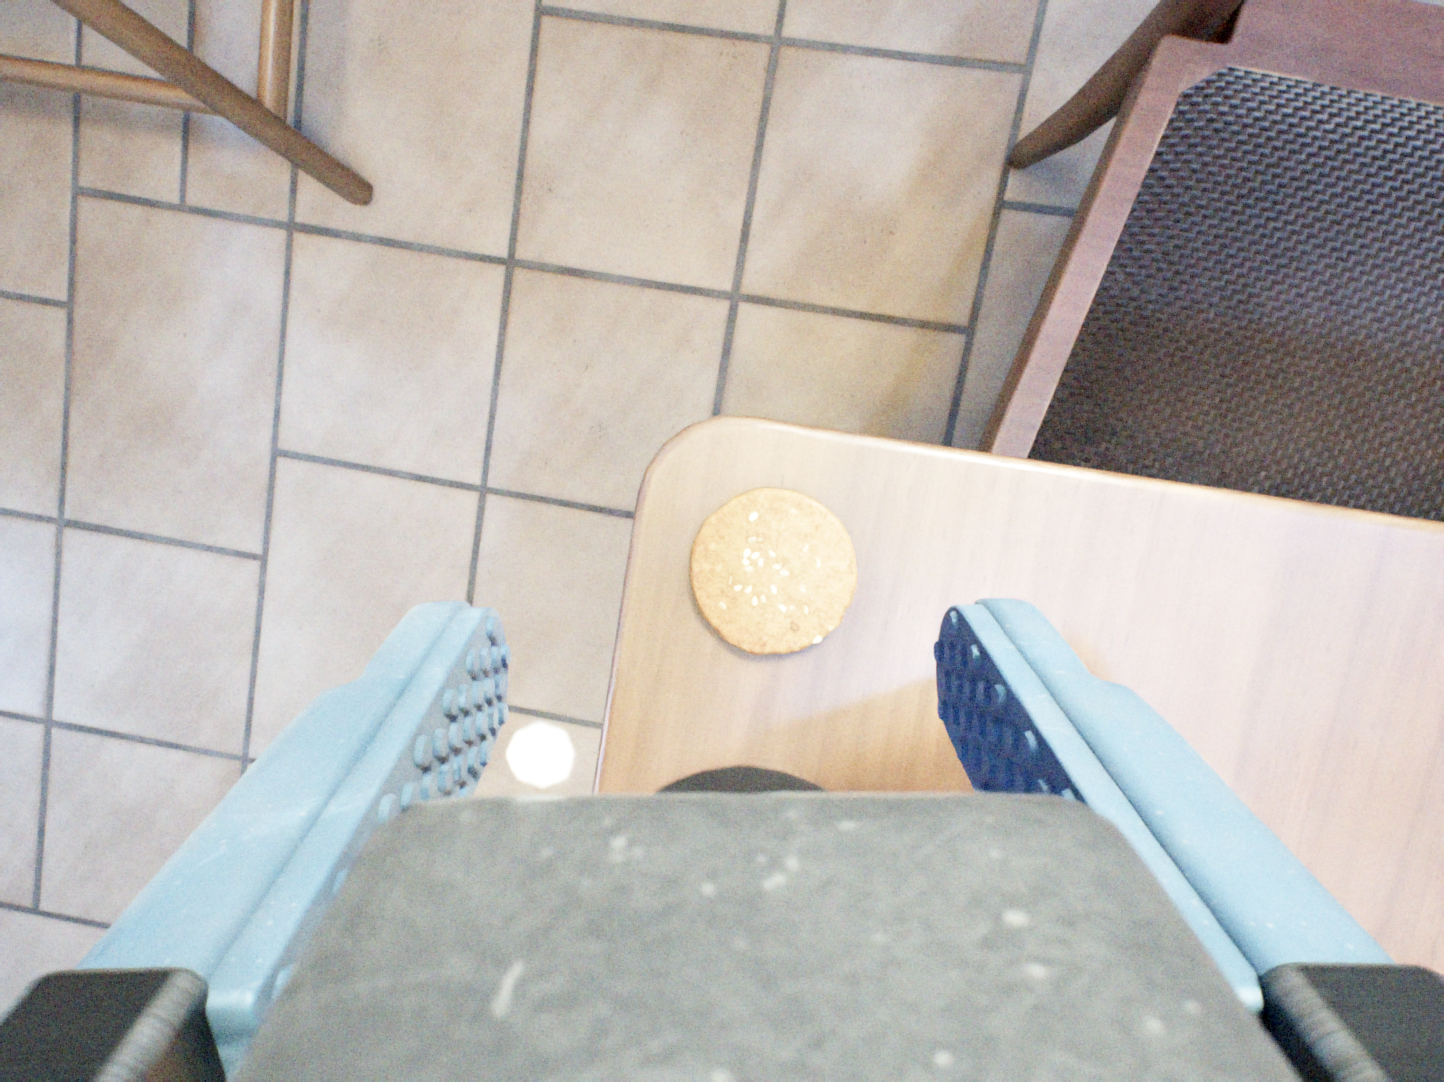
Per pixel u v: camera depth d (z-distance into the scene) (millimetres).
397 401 1010
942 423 946
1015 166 892
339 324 1005
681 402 974
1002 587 231
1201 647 227
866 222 927
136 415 1047
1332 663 224
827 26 906
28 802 1133
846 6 902
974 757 90
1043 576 229
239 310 1016
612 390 981
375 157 975
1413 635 222
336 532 1040
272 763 69
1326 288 460
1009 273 919
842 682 239
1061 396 495
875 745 240
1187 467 480
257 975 51
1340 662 224
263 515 1047
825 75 913
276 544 1050
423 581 1036
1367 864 230
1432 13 455
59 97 1005
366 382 1011
